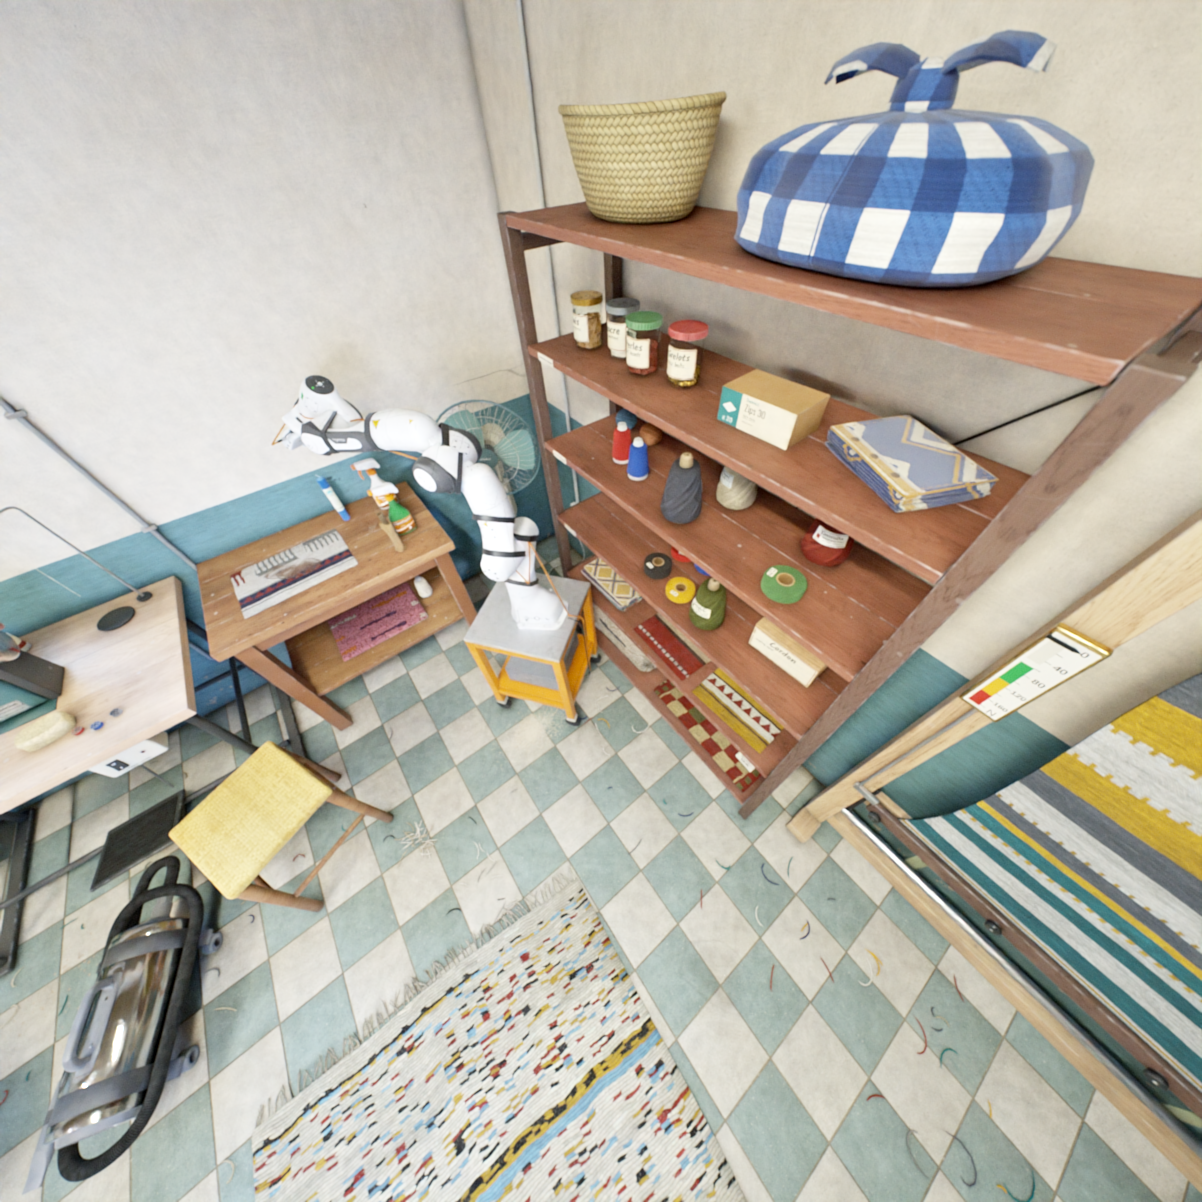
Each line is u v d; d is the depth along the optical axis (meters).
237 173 1.155
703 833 1.645
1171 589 0.553
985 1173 1.111
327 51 1.126
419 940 1.465
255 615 1.461
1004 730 0.996
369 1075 1.259
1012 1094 1.196
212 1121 1.219
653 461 1.317
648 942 1.439
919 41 0.593
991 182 0.432
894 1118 1.175
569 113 0.749
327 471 1.737
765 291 0.582
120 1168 1.169
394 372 1.671
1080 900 0.899
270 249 1.275
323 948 1.461
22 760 1.156
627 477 1.265
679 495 1.035
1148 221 0.520
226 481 1.550
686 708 1.835
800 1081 1.226
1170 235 0.513
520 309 1.117
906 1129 1.162
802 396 0.785
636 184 0.763
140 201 1.088
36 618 1.453
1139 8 0.462
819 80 0.695
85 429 1.263
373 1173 1.143
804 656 1.095
